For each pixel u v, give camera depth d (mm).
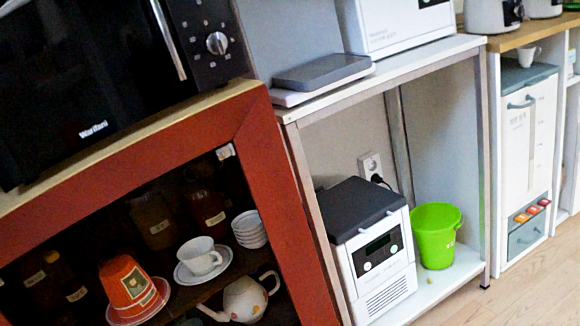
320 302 1064
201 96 743
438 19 1024
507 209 1471
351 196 1289
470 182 1462
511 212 1494
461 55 1021
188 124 684
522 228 1586
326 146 1443
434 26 1029
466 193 1510
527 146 1369
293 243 941
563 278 1570
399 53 1031
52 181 613
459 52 1008
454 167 1485
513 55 1403
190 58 655
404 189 1689
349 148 1499
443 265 1520
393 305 1432
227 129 743
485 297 1584
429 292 1470
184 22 620
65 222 661
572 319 1430
